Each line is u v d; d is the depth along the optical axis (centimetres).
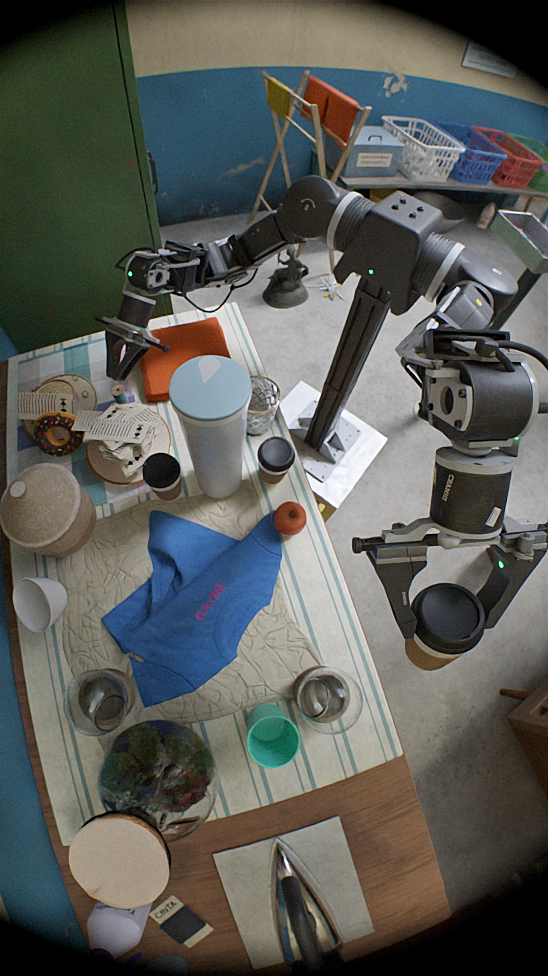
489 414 21.1
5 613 62.9
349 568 149.3
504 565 27.3
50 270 79.7
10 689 56.2
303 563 65.7
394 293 55.3
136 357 64.7
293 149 207.6
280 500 70.4
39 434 67.7
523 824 105.5
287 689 57.4
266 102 175.5
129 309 58.9
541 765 96.0
